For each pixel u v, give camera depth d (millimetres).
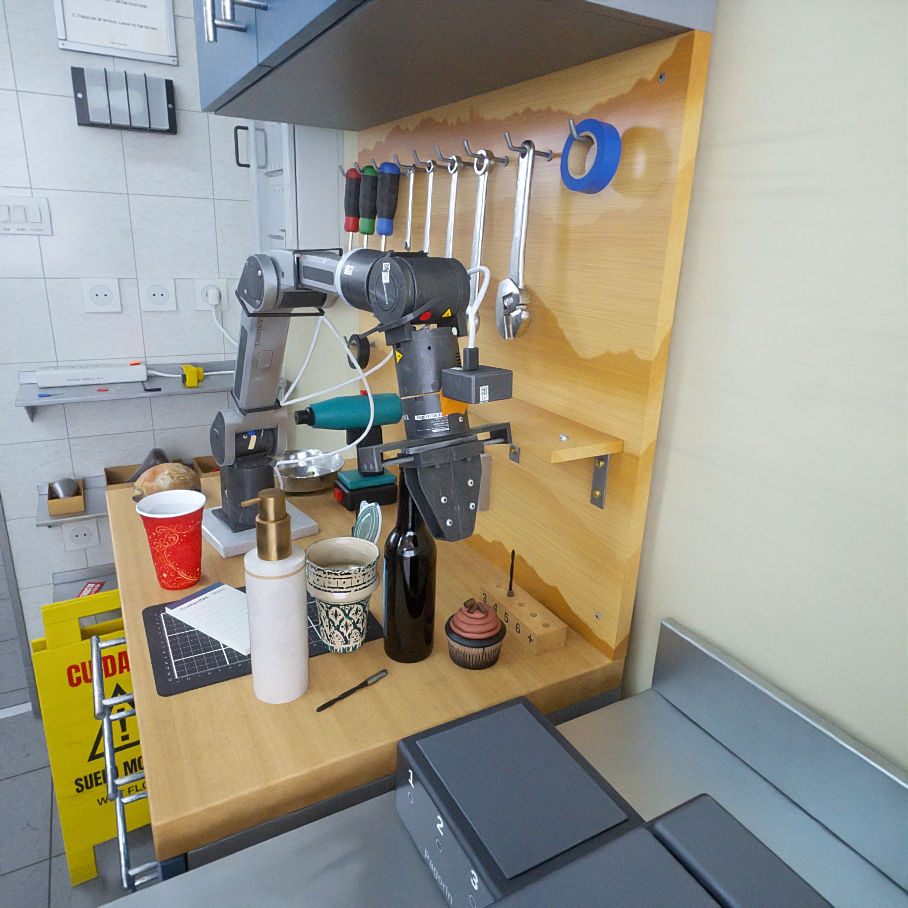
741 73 545
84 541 1780
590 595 738
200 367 1666
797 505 547
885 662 499
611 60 616
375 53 642
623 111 610
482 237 784
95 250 1607
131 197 1611
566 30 548
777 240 535
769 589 581
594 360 685
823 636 541
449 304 569
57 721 1352
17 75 1443
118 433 1751
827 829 520
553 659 717
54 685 1345
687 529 655
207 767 556
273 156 1502
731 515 607
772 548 573
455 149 876
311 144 1290
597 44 584
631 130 604
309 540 969
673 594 682
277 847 487
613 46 588
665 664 655
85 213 1575
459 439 587
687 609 667
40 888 1381
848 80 473
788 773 545
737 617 614
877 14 452
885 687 502
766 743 561
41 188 1521
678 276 601
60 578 1775
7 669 2046
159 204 1645
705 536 636
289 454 1225
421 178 968
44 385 1574
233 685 657
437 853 453
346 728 606
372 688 660
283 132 1282
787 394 543
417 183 981
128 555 905
